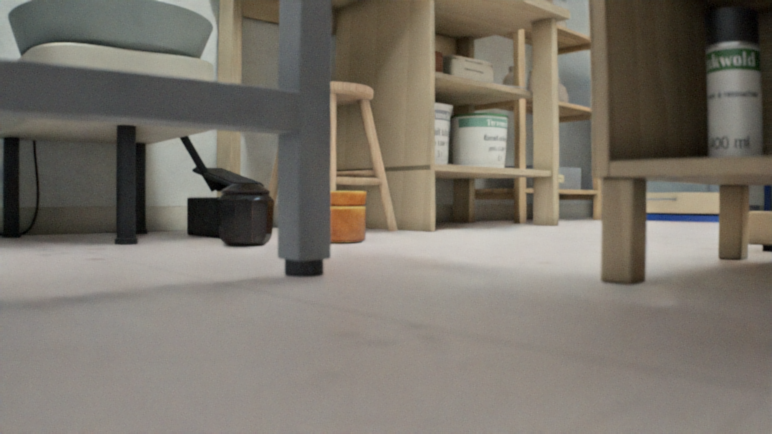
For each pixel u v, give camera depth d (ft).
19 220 4.881
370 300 1.944
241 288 2.185
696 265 2.881
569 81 10.737
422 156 6.179
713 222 8.501
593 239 4.901
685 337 1.358
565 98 9.507
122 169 4.191
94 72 1.938
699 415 0.848
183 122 2.161
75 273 2.535
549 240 4.799
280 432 0.820
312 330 1.490
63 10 3.802
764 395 0.915
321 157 2.564
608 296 1.986
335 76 7.407
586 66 11.119
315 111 2.539
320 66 2.551
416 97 6.228
